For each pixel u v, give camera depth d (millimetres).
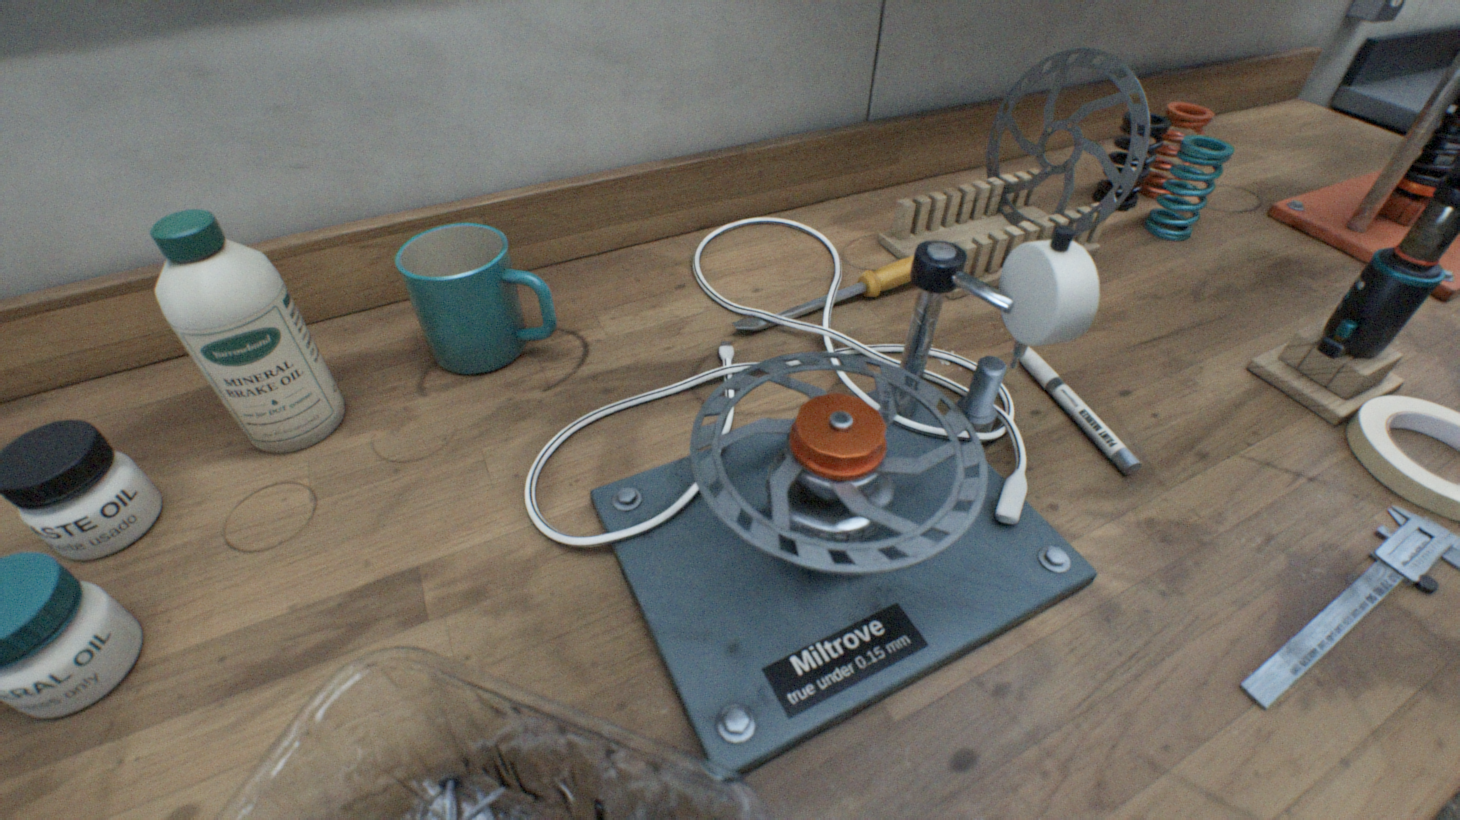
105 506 396
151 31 435
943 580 396
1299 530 439
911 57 724
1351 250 702
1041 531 423
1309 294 649
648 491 444
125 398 520
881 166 777
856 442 341
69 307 496
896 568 306
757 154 692
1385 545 423
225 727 339
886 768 331
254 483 459
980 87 794
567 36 558
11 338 489
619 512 431
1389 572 410
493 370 550
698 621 376
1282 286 659
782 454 396
